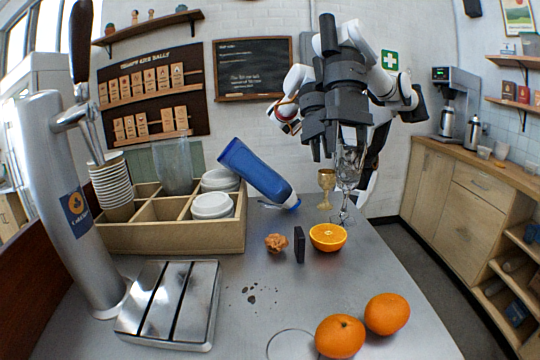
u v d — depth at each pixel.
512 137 0.965
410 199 1.773
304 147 1.640
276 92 1.443
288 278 0.338
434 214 1.447
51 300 0.216
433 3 1.099
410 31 1.250
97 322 0.227
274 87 1.427
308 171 1.726
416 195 1.682
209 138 1.552
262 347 0.227
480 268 0.939
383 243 0.400
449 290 1.160
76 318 0.221
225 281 0.334
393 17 1.203
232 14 1.173
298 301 0.294
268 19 1.211
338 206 0.551
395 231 1.902
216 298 0.284
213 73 1.353
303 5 1.172
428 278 1.311
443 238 1.335
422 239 1.668
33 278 0.188
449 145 1.338
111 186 0.351
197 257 0.388
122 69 1.225
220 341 0.234
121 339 0.206
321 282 0.325
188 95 1.388
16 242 0.166
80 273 0.209
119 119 1.361
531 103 0.701
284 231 0.461
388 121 0.775
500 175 0.788
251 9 1.167
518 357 0.418
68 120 0.151
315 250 0.399
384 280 0.313
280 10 1.184
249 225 0.488
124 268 0.347
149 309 0.244
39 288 0.196
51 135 0.155
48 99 0.139
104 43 1.052
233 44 1.269
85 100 0.154
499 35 0.754
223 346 0.227
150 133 1.471
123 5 0.990
